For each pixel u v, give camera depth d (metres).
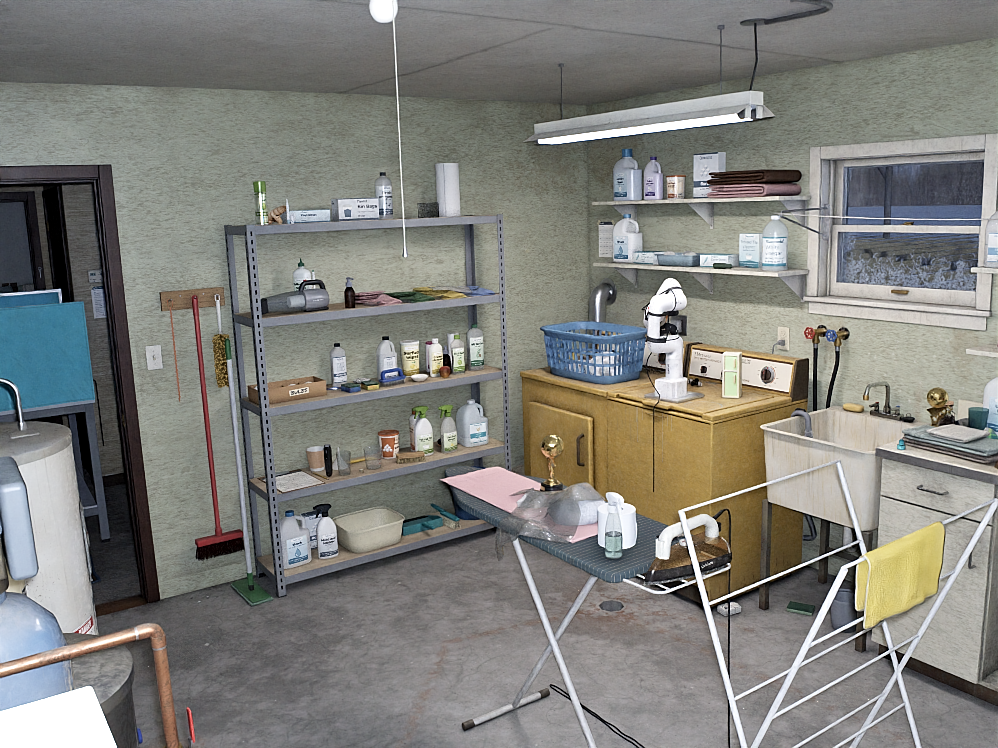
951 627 3.113
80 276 5.759
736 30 3.068
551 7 2.634
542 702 3.242
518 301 5.204
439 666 3.526
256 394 4.117
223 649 3.710
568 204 5.320
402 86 4.229
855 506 3.429
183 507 4.224
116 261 3.885
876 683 3.270
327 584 4.344
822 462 3.525
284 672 3.510
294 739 3.051
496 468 3.226
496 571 4.440
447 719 3.151
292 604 4.129
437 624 3.888
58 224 5.980
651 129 3.268
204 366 4.192
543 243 5.252
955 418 3.621
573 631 3.783
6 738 0.316
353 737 3.056
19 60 3.092
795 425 3.892
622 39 3.189
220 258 4.166
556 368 4.686
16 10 2.364
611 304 5.350
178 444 4.170
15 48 2.877
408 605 4.086
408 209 4.706
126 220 3.899
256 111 4.167
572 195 5.329
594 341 4.400
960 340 3.560
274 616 4.009
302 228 4.024
